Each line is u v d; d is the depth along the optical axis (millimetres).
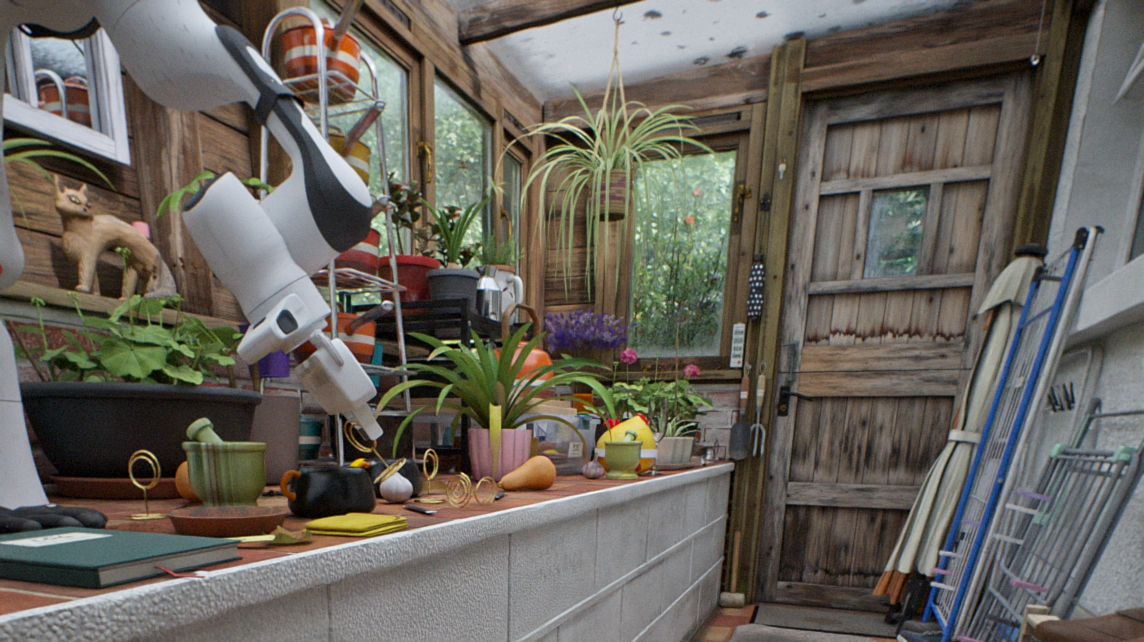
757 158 2998
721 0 2563
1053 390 2137
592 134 3254
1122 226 2424
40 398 1158
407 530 888
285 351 906
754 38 2811
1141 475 1442
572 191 2432
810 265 3030
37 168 1399
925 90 2755
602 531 1625
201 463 909
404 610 906
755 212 3045
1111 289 1668
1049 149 2624
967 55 2640
